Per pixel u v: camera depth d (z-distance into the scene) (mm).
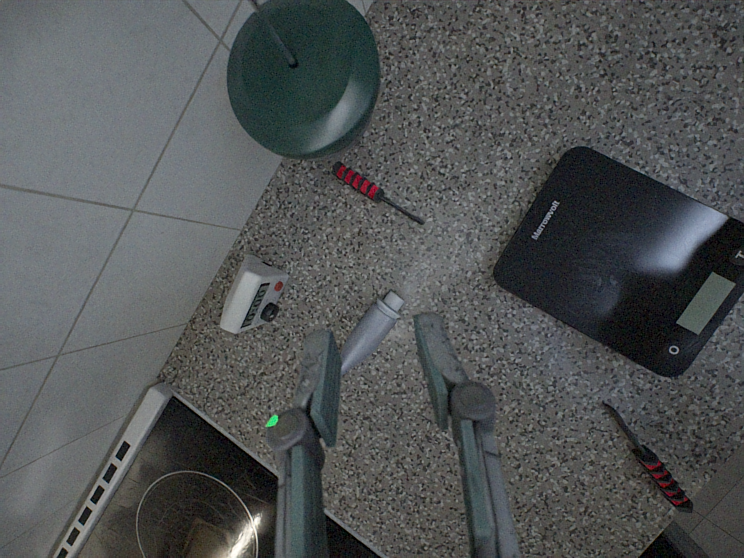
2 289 204
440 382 111
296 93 183
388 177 367
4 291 205
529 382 356
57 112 175
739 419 326
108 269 264
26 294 218
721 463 331
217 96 257
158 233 287
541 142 340
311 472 99
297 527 81
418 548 387
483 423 99
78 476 407
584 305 326
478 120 348
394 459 385
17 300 216
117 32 178
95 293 266
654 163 324
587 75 329
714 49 311
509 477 365
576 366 347
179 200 286
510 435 362
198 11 207
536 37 335
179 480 435
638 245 315
